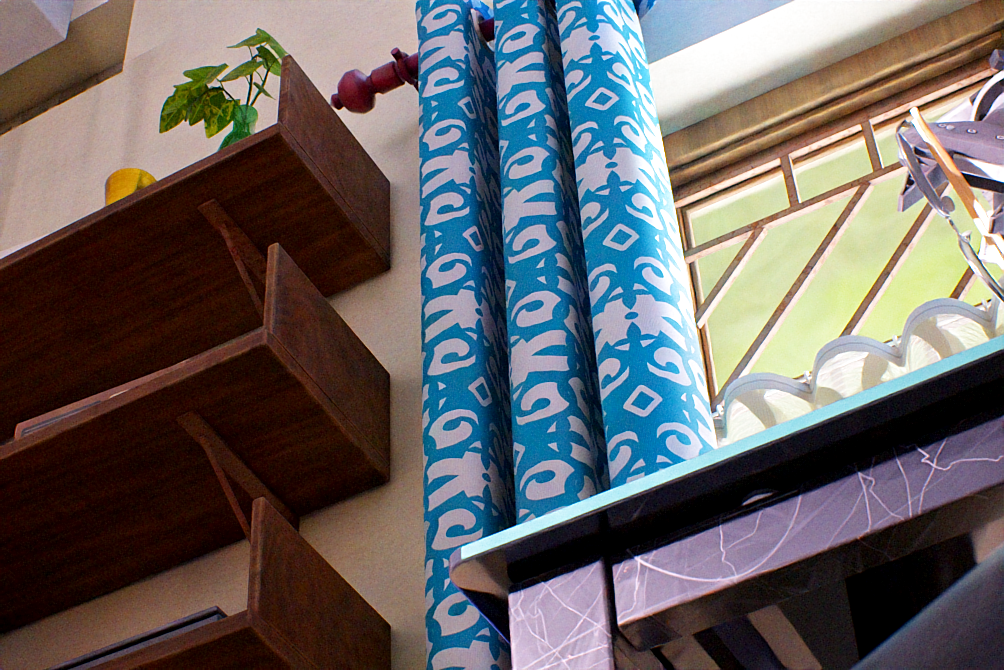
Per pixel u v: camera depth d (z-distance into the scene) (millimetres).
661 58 2264
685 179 2308
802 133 2271
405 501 2013
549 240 1898
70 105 2903
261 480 2020
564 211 1946
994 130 1332
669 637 880
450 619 1649
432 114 2116
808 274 2066
